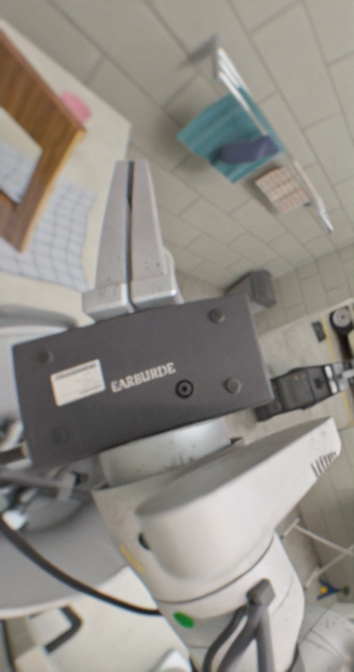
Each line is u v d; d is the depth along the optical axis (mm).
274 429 2283
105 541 168
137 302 82
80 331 67
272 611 77
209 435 88
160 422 81
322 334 4401
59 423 60
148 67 383
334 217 1587
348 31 451
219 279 1888
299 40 453
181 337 89
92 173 326
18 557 114
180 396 87
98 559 140
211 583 66
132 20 265
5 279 195
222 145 653
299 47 476
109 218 76
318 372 1892
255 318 2303
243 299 105
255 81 555
